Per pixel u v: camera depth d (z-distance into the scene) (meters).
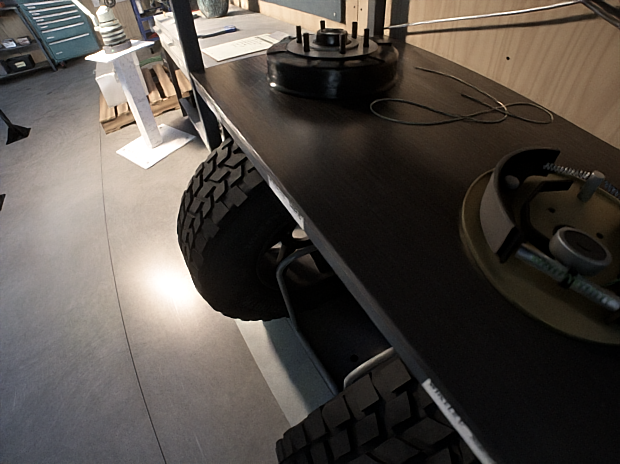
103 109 2.551
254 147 0.493
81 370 1.203
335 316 1.373
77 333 1.320
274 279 1.115
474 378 0.257
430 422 0.395
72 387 1.150
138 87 1.918
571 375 0.248
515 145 0.489
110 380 1.181
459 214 0.387
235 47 1.144
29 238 1.738
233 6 1.847
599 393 0.234
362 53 0.579
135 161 2.174
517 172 0.386
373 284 0.328
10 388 1.135
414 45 0.866
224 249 0.817
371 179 0.434
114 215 1.832
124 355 1.259
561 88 0.560
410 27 0.840
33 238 1.736
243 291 0.989
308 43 0.578
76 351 1.260
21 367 1.198
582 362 0.254
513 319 0.292
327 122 0.535
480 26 0.650
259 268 0.980
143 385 1.174
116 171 2.133
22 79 4.059
